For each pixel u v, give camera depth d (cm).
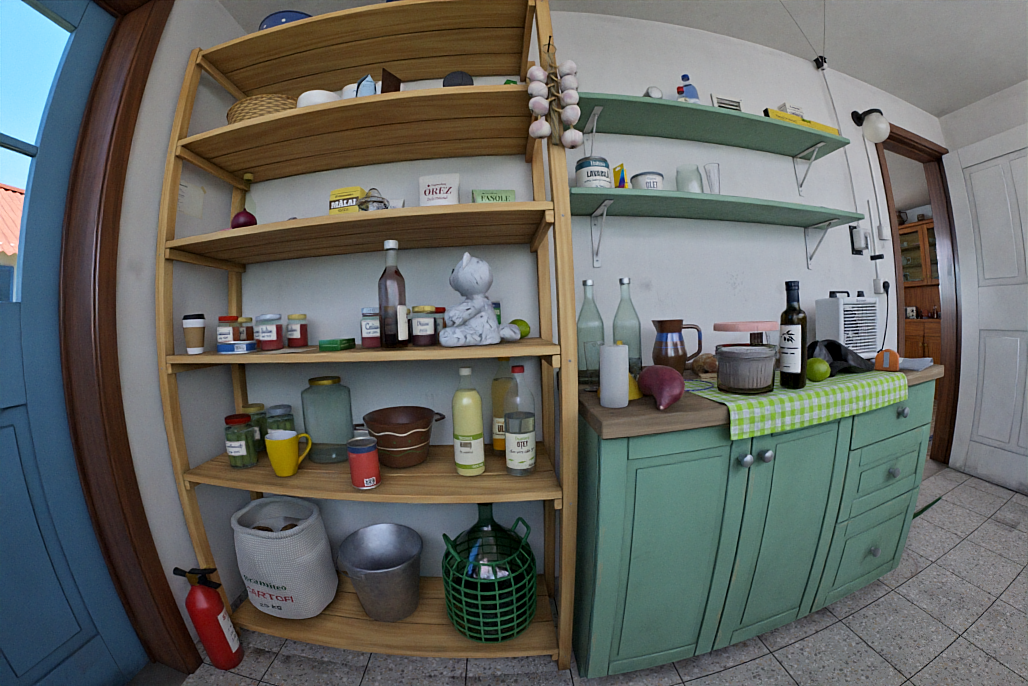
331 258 108.8
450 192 97.5
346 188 95.8
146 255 70.7
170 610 58.5
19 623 23.8
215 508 89.3
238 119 78.7
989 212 90.0
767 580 66.6
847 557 67.3
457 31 85.3
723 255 111.4
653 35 109.8
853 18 78.4
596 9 106.8
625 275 110.8
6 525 30.0
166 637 54.9
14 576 27.5
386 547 105.1
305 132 81.6
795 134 94.1
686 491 65.6
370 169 108.6
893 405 66.6
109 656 42.1
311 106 72.5
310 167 103.2
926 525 86.0
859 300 87.9
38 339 46.2
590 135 109.9
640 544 65.5
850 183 112.4
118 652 45.3
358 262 109.0
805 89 111.5
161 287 72.0
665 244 110.9
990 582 43.4
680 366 94.5
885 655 46.1
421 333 85.1
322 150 93.3
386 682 70.7
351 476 77.6
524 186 109.7
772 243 111.8
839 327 89.4
